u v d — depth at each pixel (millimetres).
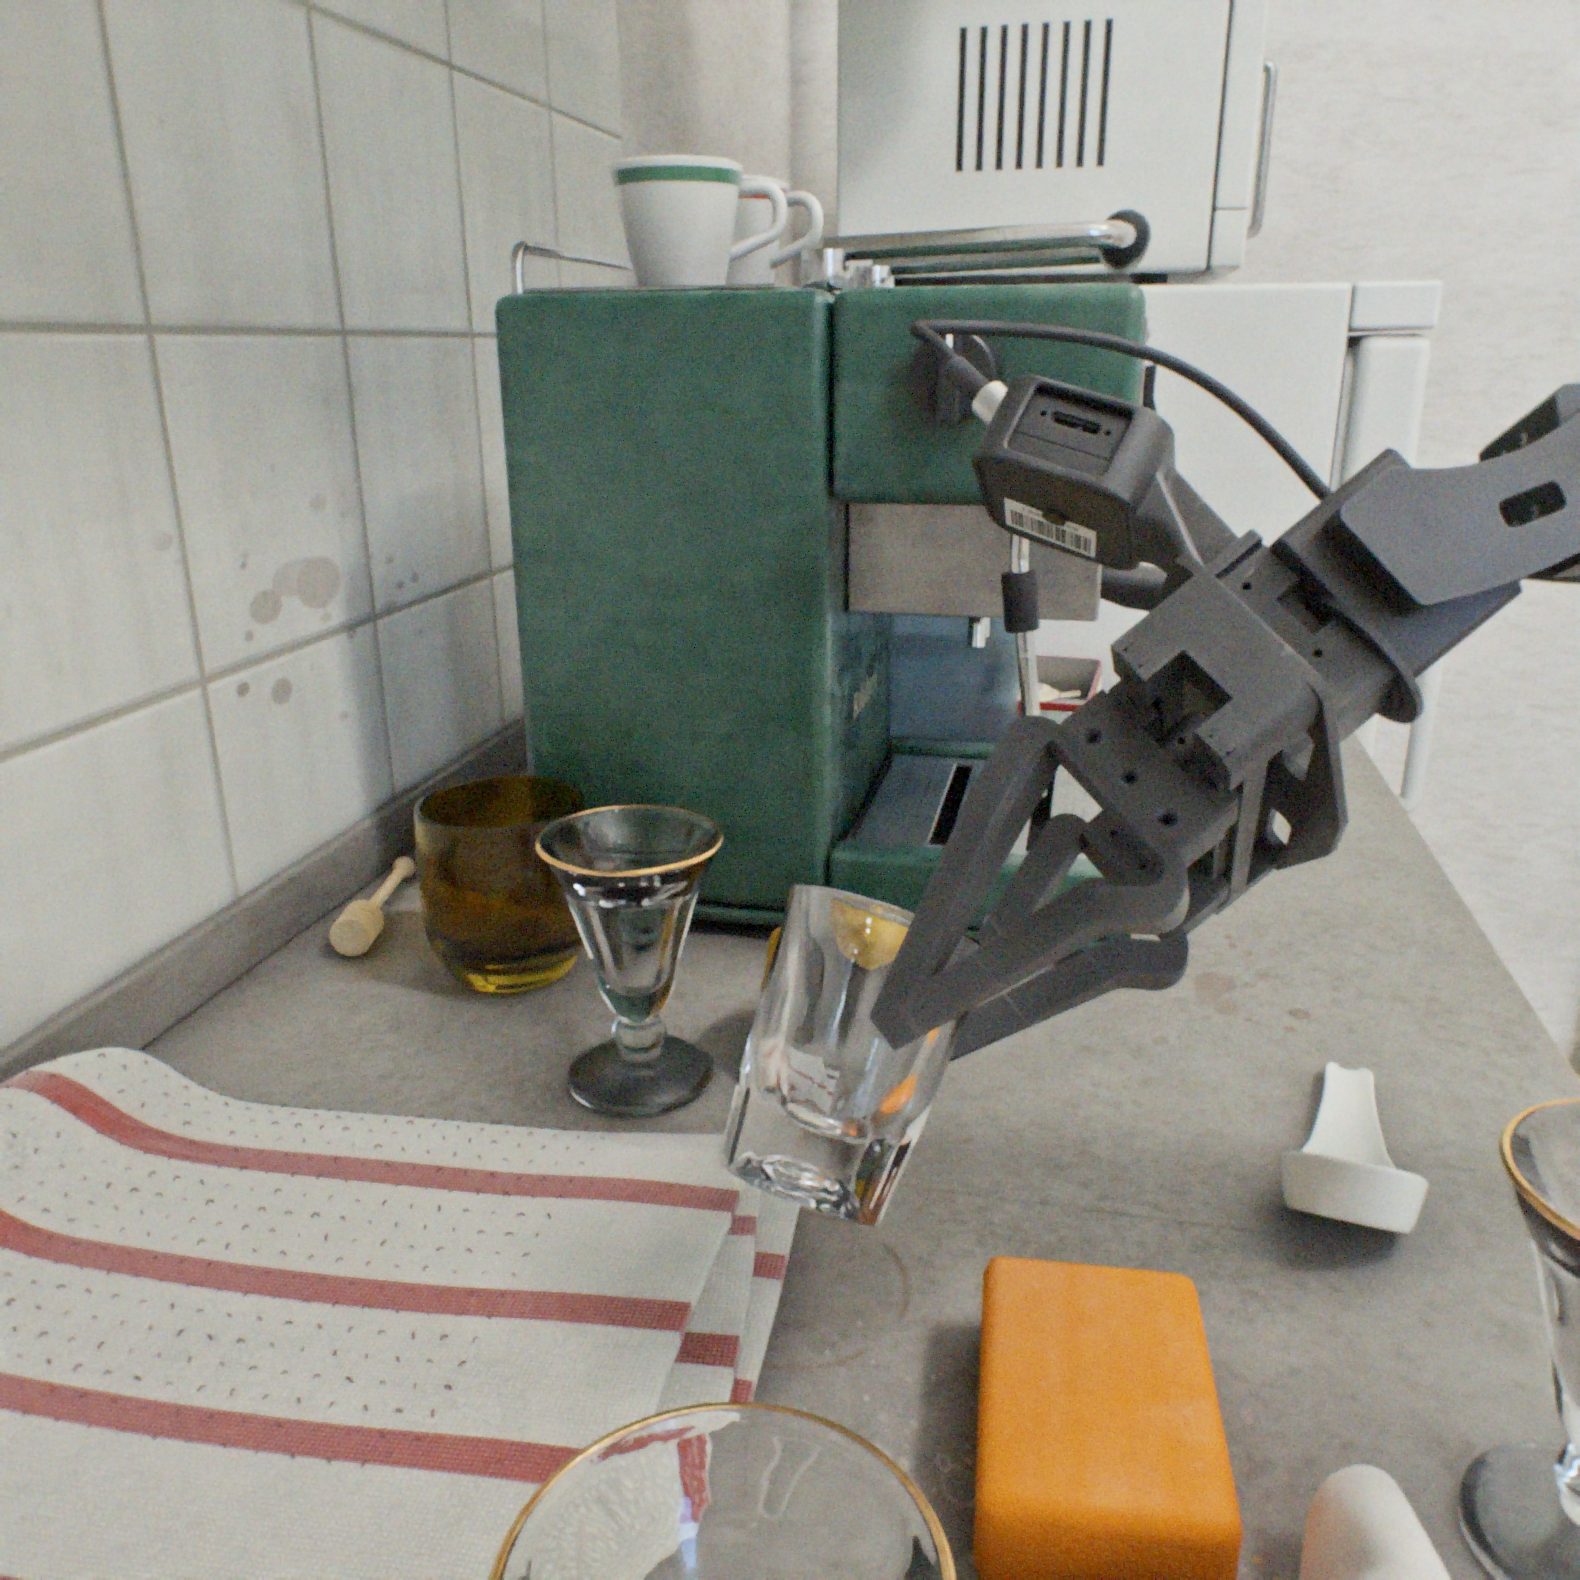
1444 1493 338
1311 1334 392
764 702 615
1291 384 1016
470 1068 541
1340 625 312
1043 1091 521
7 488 478
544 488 606
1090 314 531
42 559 496
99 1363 357
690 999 597
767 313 559
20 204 475
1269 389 1020
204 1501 311
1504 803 1731
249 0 592
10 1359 359
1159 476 336
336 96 662
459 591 827
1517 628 1661
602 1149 452
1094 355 535
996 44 1034
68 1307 379
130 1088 469
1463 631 307
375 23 693
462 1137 462
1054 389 343
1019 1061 543
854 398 562
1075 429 340
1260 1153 480
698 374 574
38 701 498
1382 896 703
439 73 761
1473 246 1541
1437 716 1715
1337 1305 404
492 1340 363
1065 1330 352
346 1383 350
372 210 701
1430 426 1611
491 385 851
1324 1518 301
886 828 676
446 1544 299
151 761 561
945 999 294
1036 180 1058
